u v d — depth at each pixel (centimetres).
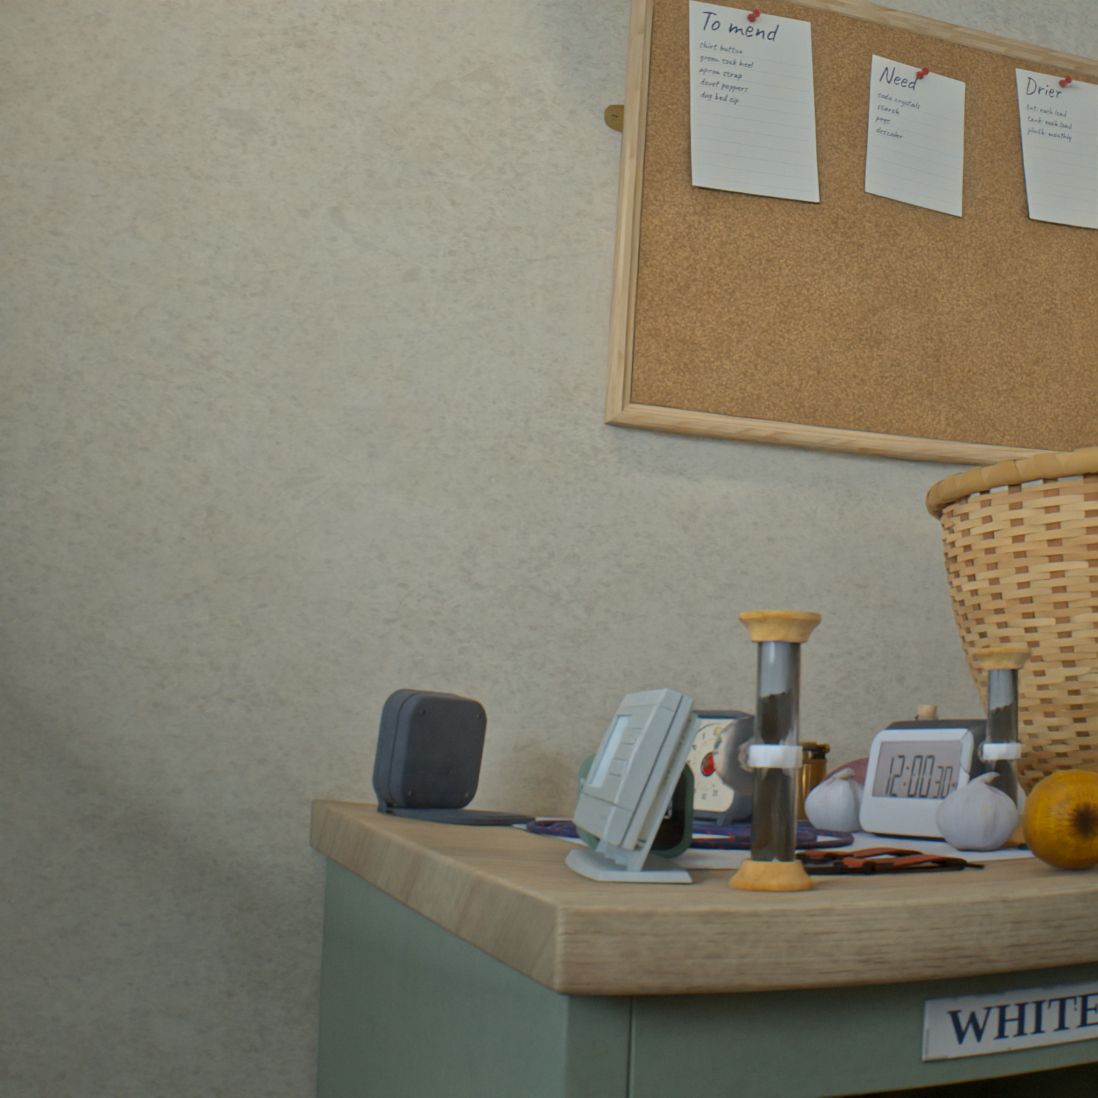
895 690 130.0
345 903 96.6
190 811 102.8
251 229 122.8
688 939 55.4
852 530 134.4
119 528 109.2
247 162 124.8
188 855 101.4
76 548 107.2
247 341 119.2
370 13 134.6
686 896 59.0
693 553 127.7
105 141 120.3
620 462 128.3
